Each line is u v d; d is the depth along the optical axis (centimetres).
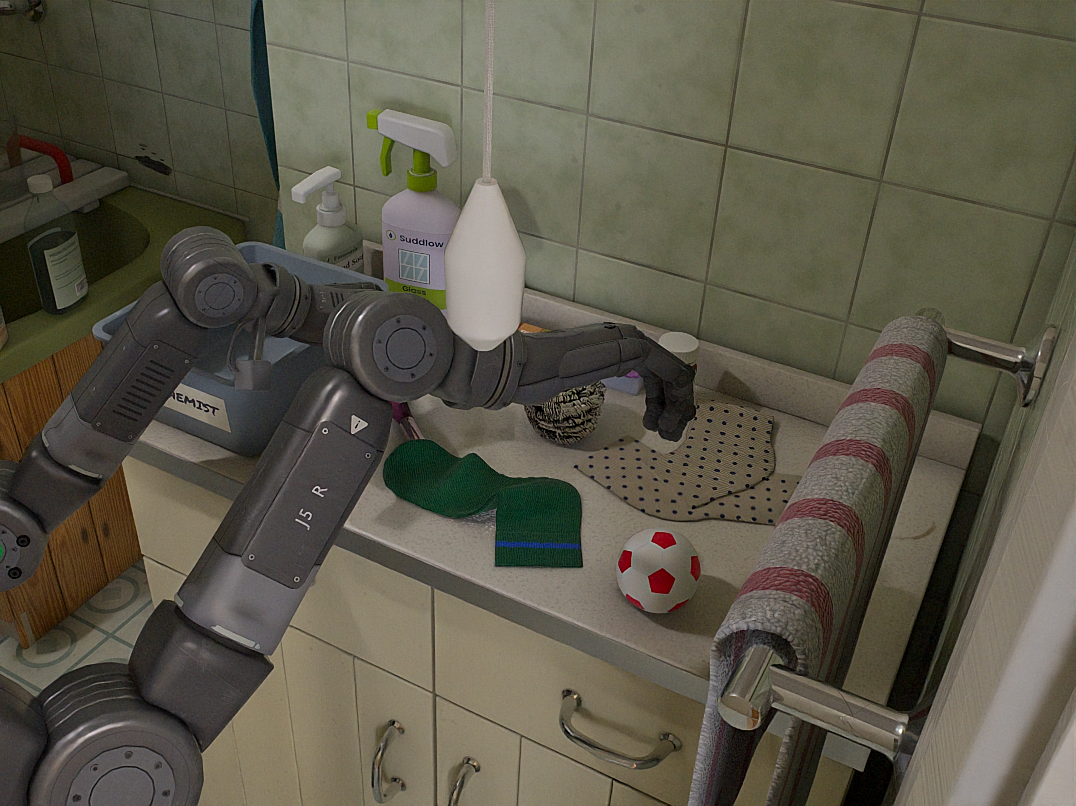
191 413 105.0
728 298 114.5
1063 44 87.8
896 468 50.7
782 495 103.3
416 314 66.6
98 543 195.9
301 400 67.8
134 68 200.8
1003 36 89.7
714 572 94.6
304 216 138.4
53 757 59.0
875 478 48.1
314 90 127.6
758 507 101.7
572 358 71.8
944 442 107.8
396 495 101.4
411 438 106.5
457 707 107.2
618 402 115.6
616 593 92.0
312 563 66.0
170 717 62.6
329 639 112.2
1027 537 19.1
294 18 123.9
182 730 62.5
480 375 69.2
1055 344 57.9
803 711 38.6
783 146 103.5
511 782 108.9
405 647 106.3
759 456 107.8
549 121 114.4
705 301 116.0
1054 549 17.7
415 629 104.0
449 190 125.3
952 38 91.6
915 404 53.7
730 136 105.5
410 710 111.4
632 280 119.2
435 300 122.5
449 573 93.6
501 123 117.4
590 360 71.9
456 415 112.4
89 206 208.6
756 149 104.9
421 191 116.6
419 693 109.1
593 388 107.3
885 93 96.5
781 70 100.0
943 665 60.1
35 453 93.1
